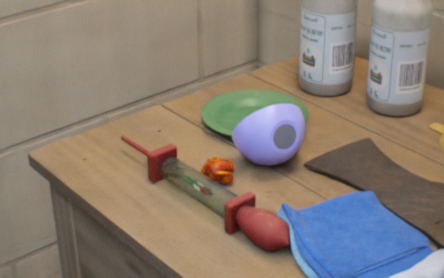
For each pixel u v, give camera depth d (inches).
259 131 40.58
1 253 56.89
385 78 46.73
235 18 63.45
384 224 36.89
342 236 36.13
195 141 45.53
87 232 42.94
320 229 36.63
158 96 61.22
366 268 34.20
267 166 42.99
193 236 37.46
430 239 36.91
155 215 39.03
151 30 58.44
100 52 56.20
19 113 53.66
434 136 45.68
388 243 35.58
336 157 42.67
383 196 39.38
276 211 39.20
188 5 59.83
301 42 49.84
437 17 50.86
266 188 41.06
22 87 53.07
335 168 41.80
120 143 45.44
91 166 43.23
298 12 60.97
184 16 59.98
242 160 43.59
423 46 45.84
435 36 51.49
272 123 40.51
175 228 38.05
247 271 35.09
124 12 56.27
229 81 52.64
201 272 35.07
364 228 36.64
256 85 52.05
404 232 36.42
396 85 46.64
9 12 50.38
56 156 44.23
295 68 54.33
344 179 41.08
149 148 44.89
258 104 49.02
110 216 38.99
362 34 56.53
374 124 47.06
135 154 44.31
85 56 55.49
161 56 59.96
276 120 40.56
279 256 36.01
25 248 58.16
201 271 35.13
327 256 34.75
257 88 51.64
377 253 34.95
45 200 57.78
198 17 60.91
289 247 36.59
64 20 53.29
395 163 42.34
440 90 51.09
